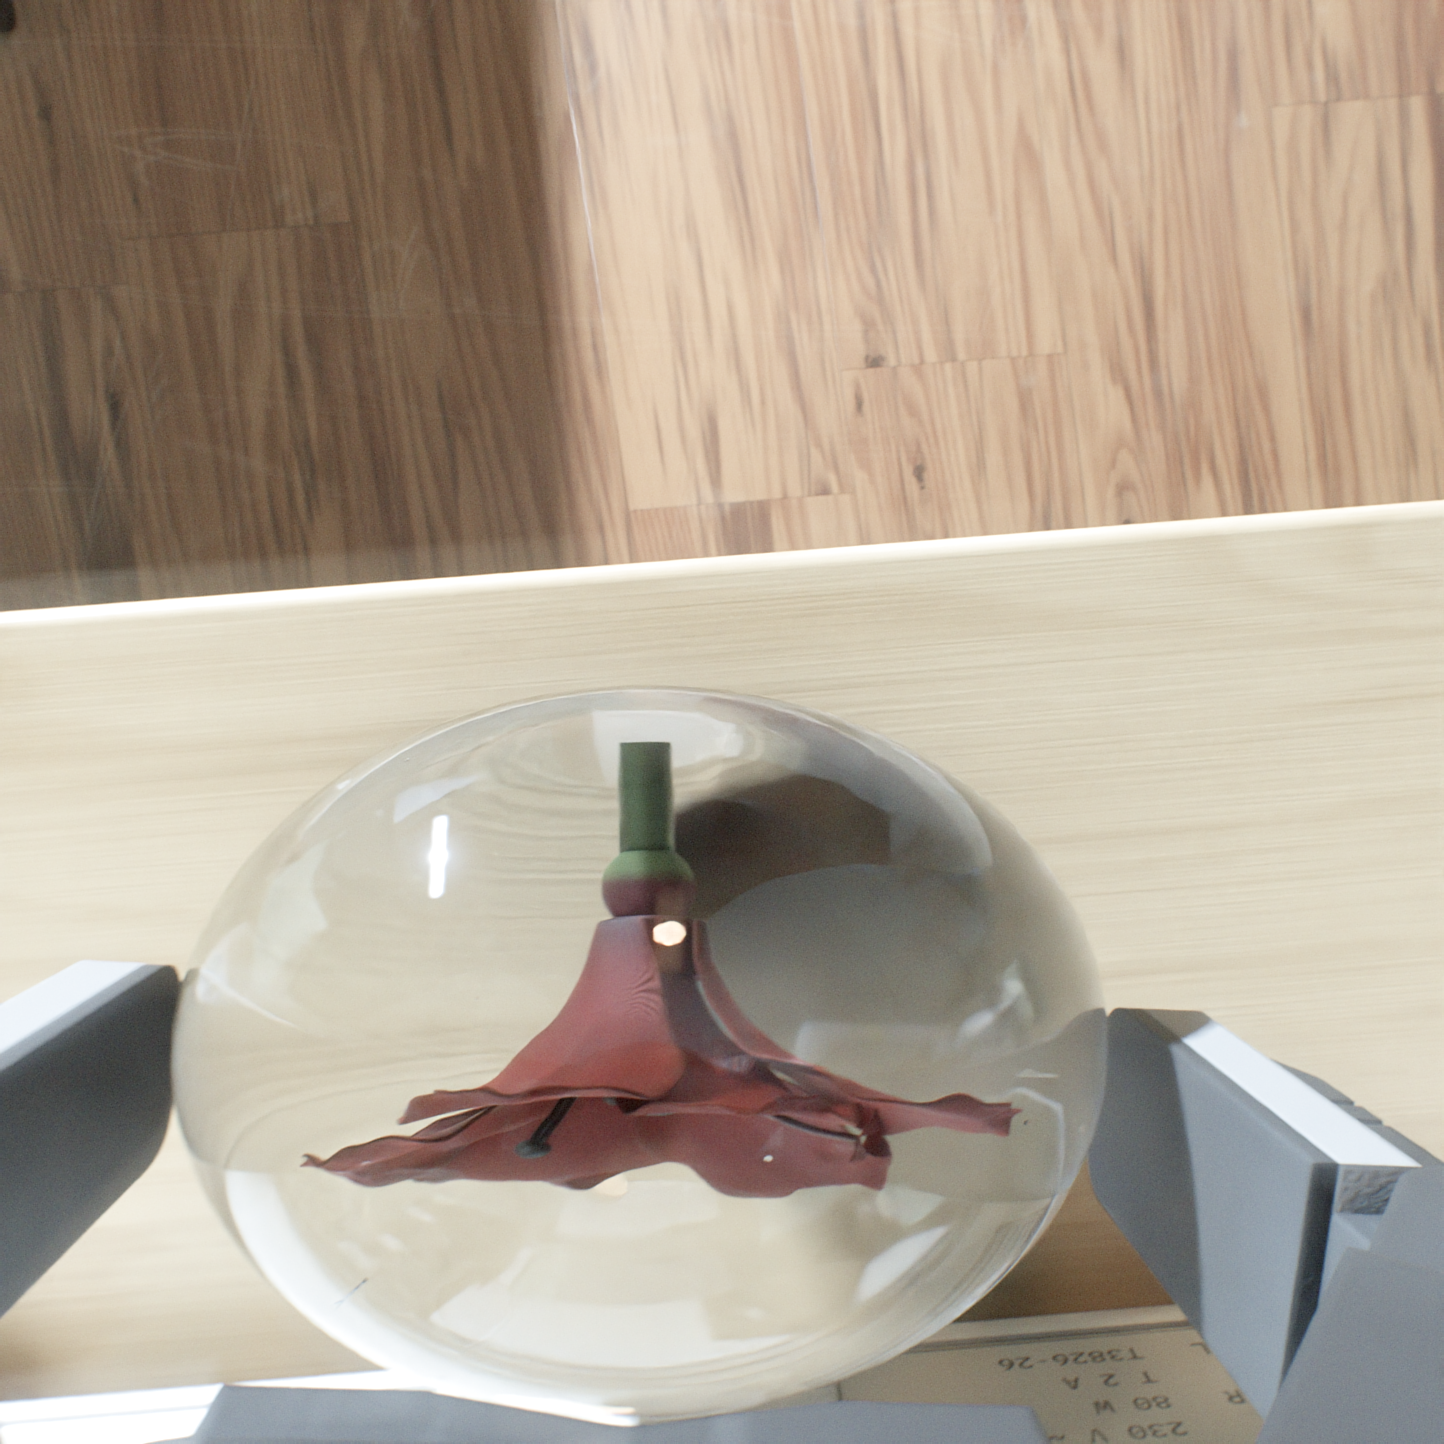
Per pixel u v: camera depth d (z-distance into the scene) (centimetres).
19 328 89.6
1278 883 16.4
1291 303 90.8
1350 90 89.8
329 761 16.1
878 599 16.1
